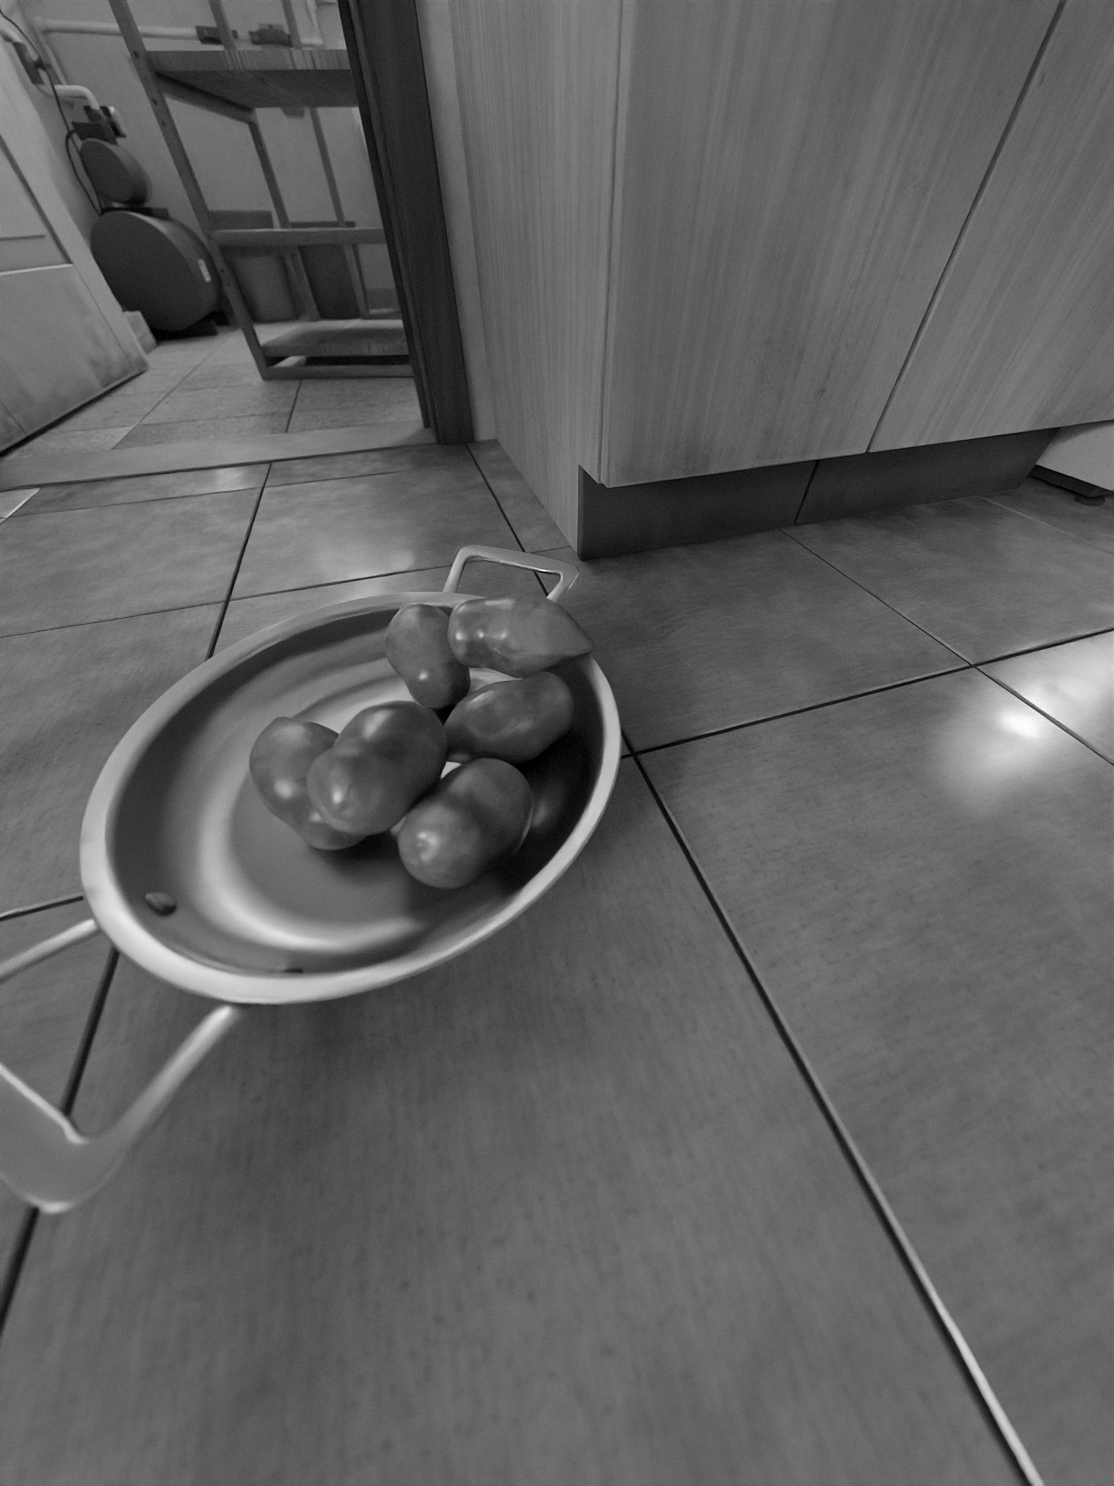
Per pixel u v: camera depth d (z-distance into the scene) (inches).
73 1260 7.00
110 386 43.10
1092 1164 7.61
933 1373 6.25
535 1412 6.08
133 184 55.13
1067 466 24.45
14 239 35.86
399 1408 6.11
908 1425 5.99
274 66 33.42
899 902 10.55
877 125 11.88
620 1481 5.74
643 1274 6.86
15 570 21.12
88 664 16.54
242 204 70.23
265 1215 7.30
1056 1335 6.46
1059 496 25.64
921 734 13.96
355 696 15.14
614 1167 7.64
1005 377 18.20
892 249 13.94
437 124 22.78
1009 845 11.48
